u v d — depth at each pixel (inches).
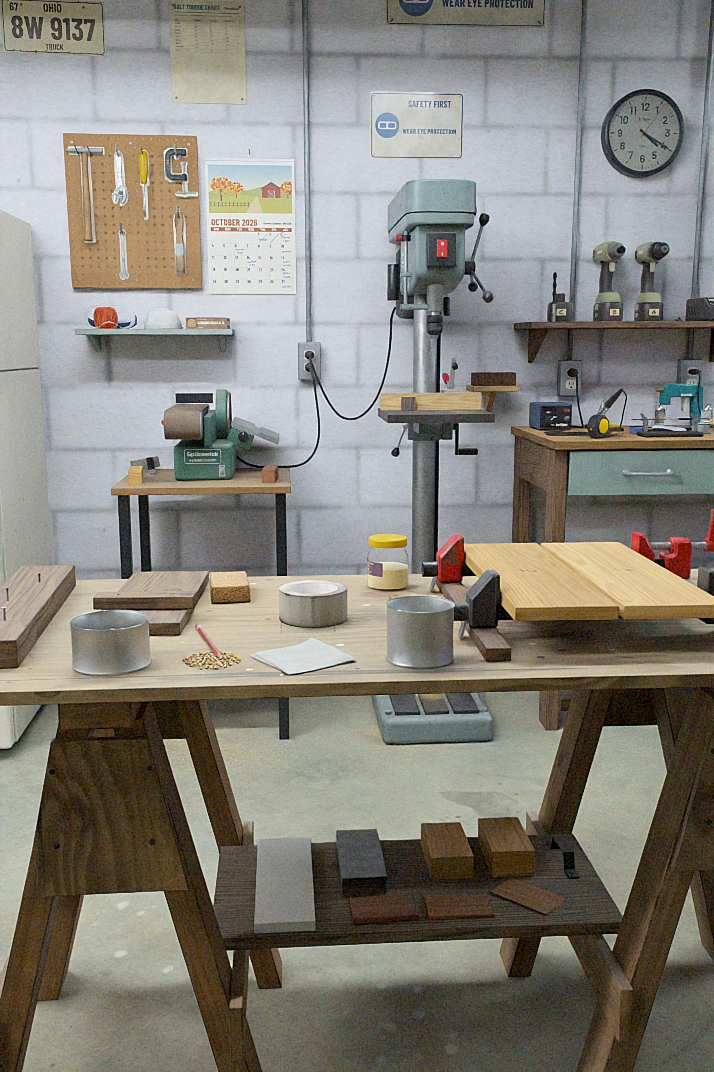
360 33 124.63
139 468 116.27
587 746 71.09
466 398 118.36
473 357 133.00
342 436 133.67
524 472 129.53
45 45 122.27
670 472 114.03
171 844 51.59
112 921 81.31
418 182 107.24
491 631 55.52
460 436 134.83
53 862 51.29
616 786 105.84
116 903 83.91
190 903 52.78
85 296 127.99
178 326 124.78
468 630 57.40
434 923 59.75
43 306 127.85
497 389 128.89
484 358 133.13
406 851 68.18
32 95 123.24
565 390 133.05
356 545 136.57
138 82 123.82
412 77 126.01
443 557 66.35
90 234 124.51
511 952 74.46
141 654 51.30
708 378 135.84
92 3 121.80
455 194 107.59
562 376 132.67
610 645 55.36
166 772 53.10
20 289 119.05
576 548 67.95
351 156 127.20
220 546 135.22
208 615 61.65
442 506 136.44
